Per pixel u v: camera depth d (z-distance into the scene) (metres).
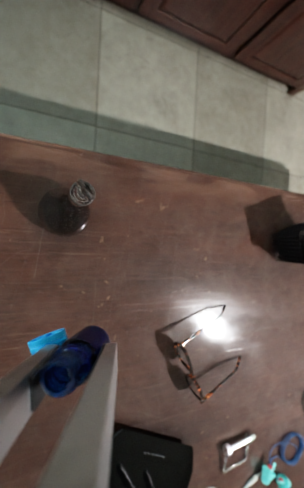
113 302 0.430
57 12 1.165
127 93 1.327
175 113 1.457
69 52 1.195
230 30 1.318
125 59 1.314
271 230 0.588
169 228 0.470
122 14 1.296
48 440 0.394
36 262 0.375
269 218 0.583
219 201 0.518
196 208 0.494
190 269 0.495
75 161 0.393
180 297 0.488
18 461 0.376
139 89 1.355
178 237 0.479
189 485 0.519
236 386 0.564
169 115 1.441
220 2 1.170
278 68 1.582
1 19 1.072
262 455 0.613
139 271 0.448
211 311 0.522
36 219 0.372
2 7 1.072
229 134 1.635
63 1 1.174
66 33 1.185
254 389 0.589
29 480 0.384
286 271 0.618
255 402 0.593
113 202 0.422
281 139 1.847
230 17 1.244
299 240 0.517
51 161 0.378
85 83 1.233
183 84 1.471
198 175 0.493
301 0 1.142
